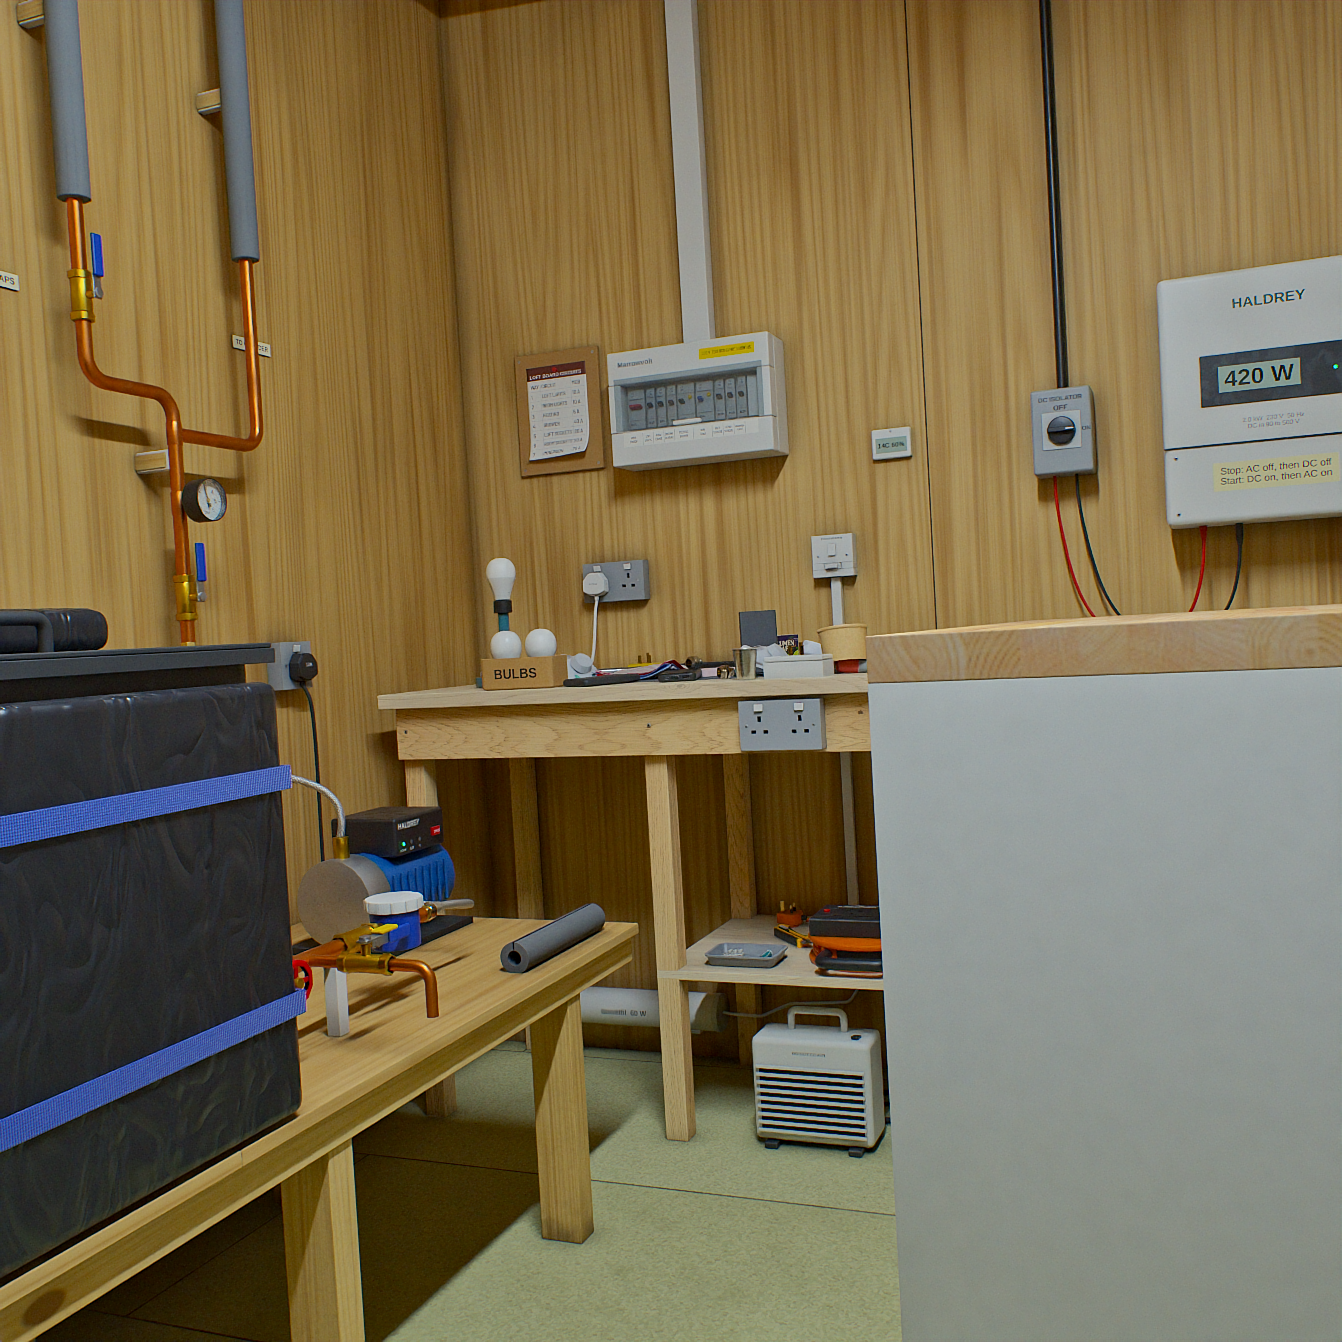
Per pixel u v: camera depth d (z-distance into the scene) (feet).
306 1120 4.606
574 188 9.573
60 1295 3.667
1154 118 8.090
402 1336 5.889
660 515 9.453
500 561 8.702
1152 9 8.062
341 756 8.420
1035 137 8.357
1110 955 3.232
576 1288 6.233
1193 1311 3.195
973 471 8.610
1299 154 7.803
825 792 9.099
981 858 3.353
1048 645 3.255
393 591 9.039
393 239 9.215
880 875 3.469
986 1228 3.399
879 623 8.896
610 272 9.501
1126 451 8.250
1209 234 8.008
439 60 9.888
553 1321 5.944
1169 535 8.181
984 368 8.549
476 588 10.053
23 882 3.530
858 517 8.912
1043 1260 3.342
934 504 8.716
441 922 7.451
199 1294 6.384
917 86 8.616
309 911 6.968
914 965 3.443
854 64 8.764
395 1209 7.222
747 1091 8.743
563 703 8.027
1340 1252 3.050
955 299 8.596
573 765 9.820
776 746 7.419
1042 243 8.374
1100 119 8.207
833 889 9.114
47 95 6.444
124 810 3.852
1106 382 8.273
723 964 7.925
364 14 8.996
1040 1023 3.313
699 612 9.380
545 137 9.639
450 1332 5.900
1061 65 8.276
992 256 8.494
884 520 8.847
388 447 9.053
